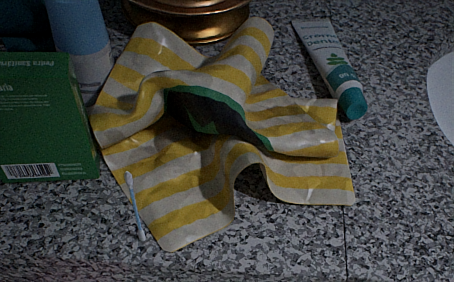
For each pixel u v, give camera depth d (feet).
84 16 1.082
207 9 1.455
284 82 1.501
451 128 2.145
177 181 1.245
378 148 1.408
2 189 1.181
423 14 1.781
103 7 1.575
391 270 1.202
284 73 1.522
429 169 1.391
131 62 1.241
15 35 1.450
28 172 1.167
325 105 1.388
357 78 1.428
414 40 1.693
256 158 1.133
